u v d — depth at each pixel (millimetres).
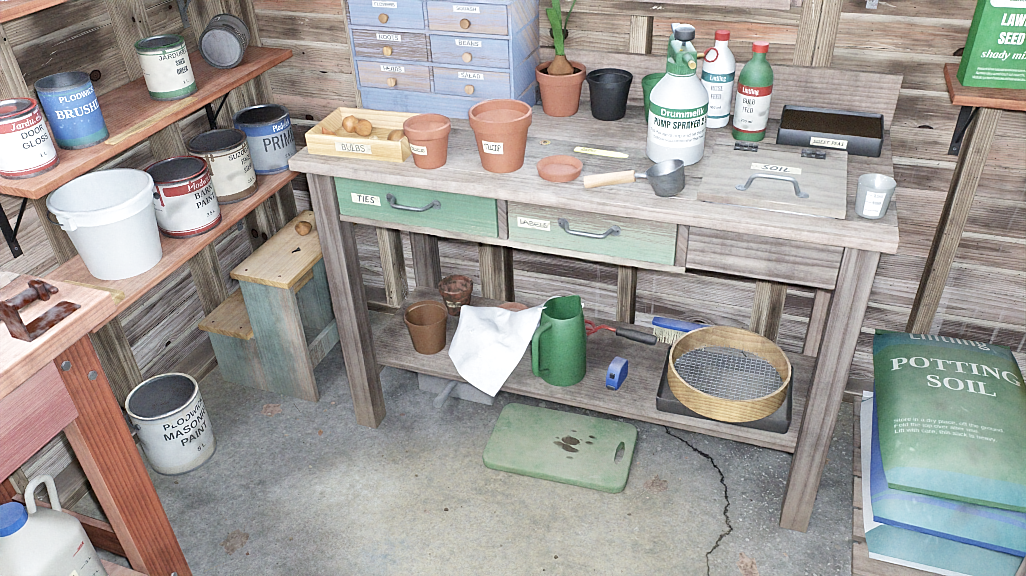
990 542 1639
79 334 1250
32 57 1852
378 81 1975
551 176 1645
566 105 1930
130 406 2077
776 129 1844
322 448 2227
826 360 1636
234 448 2239
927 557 1733
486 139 1650
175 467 2142
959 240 1926
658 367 2141
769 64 1708
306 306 2655
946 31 1772
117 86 2104
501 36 1796
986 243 2001
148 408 2072
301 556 1925
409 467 2156
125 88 1978
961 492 1609
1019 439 1651
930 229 2029
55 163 1594
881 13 1800
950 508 1672
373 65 1954
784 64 1834
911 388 1797
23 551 1347
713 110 1834
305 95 2478
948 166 1929
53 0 1481
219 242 2599
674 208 1544
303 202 2726
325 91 2443
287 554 1931
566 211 1666
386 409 2352
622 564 1874
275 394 2425
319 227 1921
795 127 1759
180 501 2083
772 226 1482
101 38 2027
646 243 1642
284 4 2323
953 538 1655
